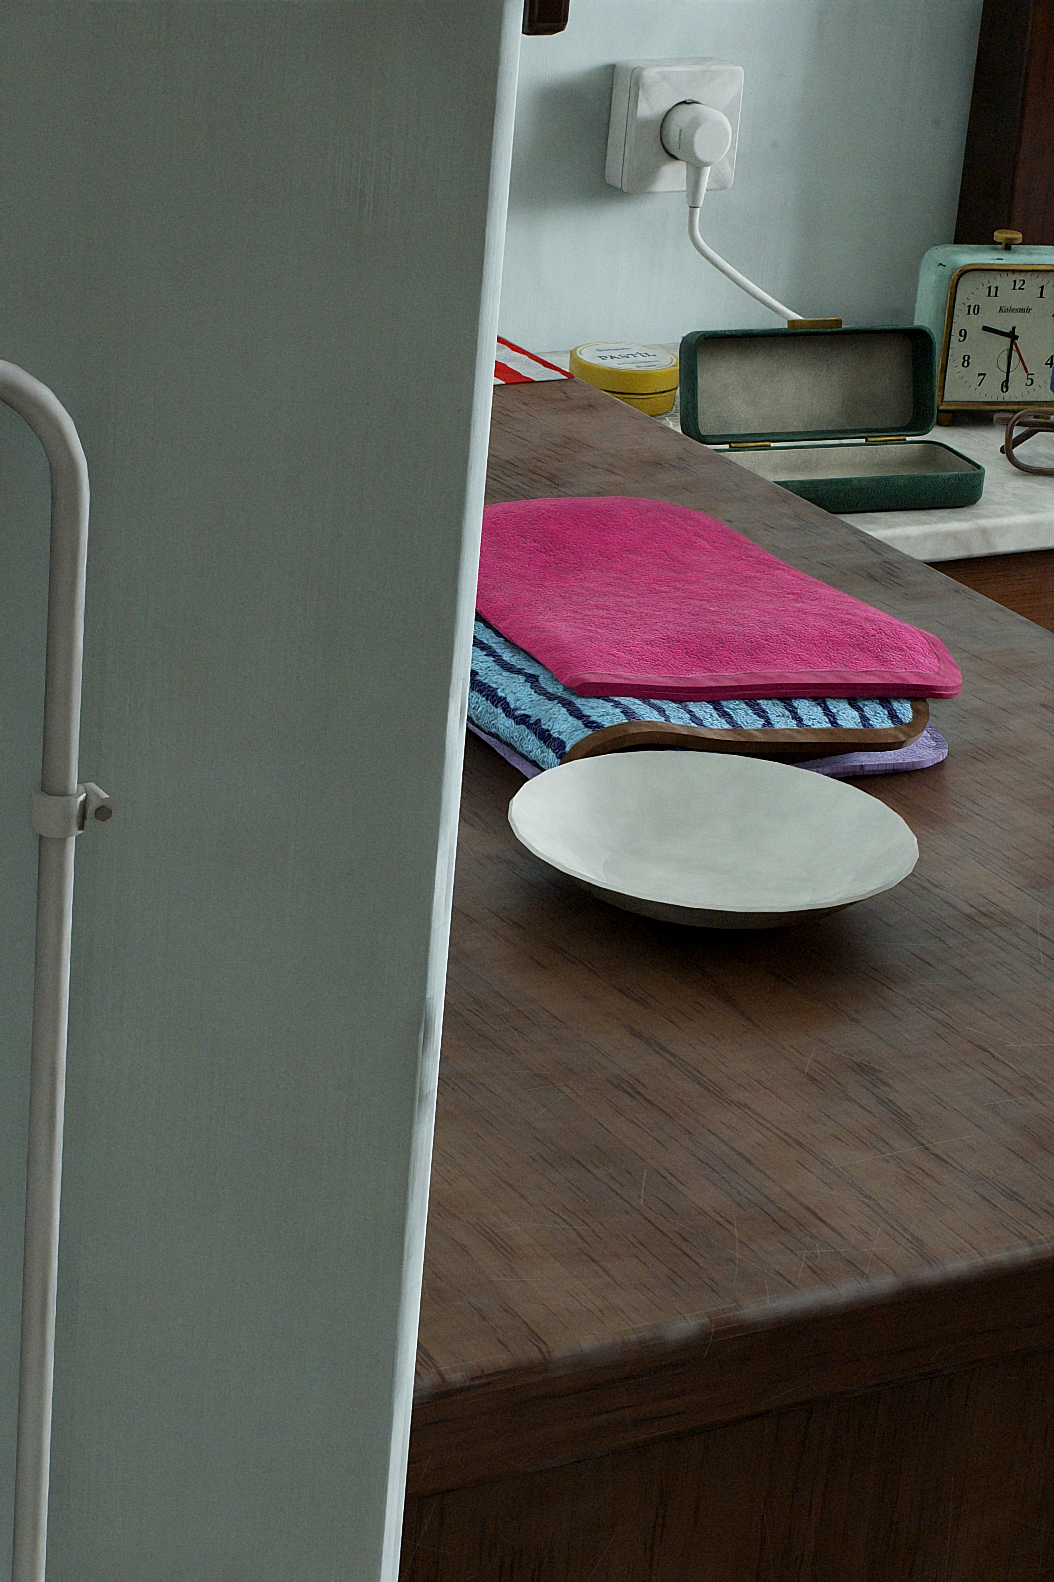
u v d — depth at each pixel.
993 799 1.129
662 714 1.102
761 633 1.151
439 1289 0.829
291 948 0.601
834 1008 0.982
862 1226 0.872
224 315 0.556
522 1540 0.835
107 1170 0.599
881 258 2.686
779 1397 0.844
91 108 0.534
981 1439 0.897
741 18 2.557
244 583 0.573
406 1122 0.625
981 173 2.649
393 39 0.553
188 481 0.562
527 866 1.053
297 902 0.599
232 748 0.583
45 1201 0.583
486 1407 0.802
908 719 1.144
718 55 2.558
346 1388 0.639
